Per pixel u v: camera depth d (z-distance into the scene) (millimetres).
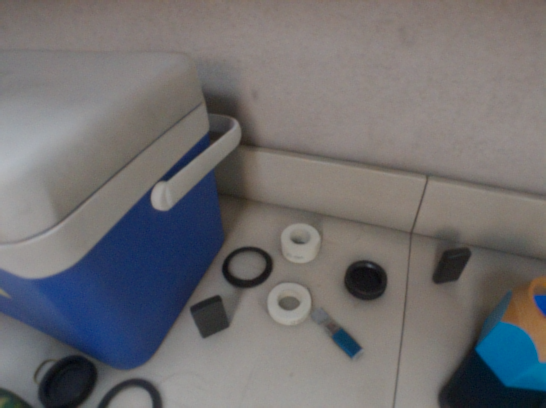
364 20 346
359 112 418
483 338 317
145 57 325
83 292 244
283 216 527
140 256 299
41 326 346
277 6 367
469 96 356
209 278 439
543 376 275
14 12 503
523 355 271
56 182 200
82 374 331
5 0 494
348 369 337
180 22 420
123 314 290
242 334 374
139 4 421
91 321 267
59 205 204
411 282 419
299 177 493
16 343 367
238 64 433
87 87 264
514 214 404
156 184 299
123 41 468
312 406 310
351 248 470
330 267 445
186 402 316
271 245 481
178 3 403
